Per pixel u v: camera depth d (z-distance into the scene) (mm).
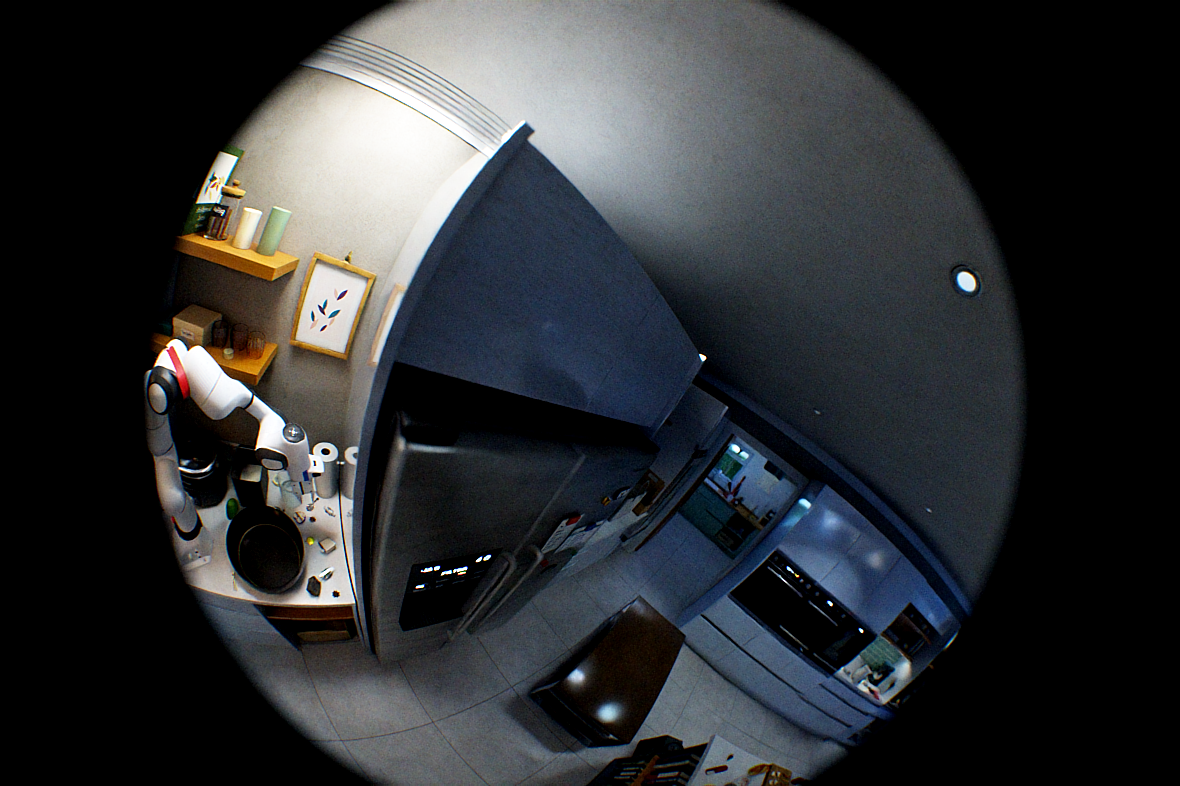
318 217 361
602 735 621
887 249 204
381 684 499
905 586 675
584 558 1924
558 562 1006
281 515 420
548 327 462
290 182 214
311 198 306
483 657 1061
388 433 323
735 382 2308
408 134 387
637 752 600
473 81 285
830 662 846
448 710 585
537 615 1612
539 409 685
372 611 457
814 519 1525
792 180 263
